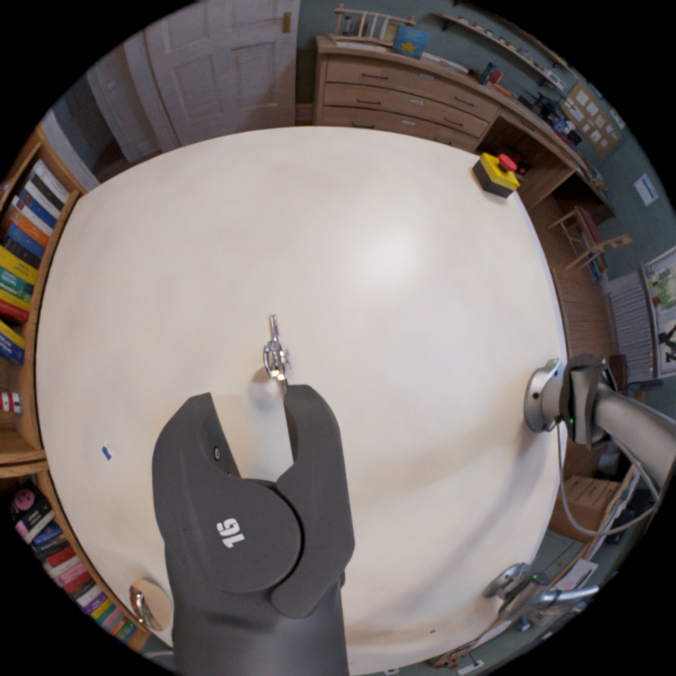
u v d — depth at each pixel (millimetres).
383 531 238
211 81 698
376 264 289
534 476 264
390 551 233
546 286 321
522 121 598
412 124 896
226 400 249
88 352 235
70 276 246
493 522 247
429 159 339
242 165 301
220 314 263
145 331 251
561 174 890
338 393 262
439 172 334
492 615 189
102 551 160
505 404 277
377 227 299
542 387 265
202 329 259
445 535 241
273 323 262
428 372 274
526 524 248
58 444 194
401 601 213
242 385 254
